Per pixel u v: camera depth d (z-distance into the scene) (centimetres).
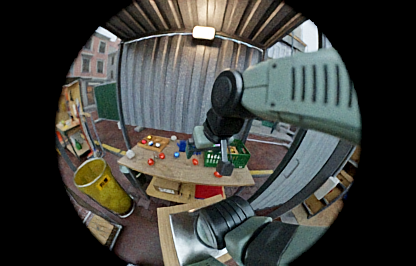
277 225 6.5
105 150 136.1
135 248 28.2
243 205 15.3
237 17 32.6
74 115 74.2
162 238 22.7
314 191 17.5
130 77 70.5
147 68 68.8
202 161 77.9
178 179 55.3
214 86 12.3
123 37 40.6
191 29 49.6
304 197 21.0
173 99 88.4
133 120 96.0
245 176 66.7
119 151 148.7
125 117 93.3
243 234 7.8
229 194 125.7
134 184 95.4
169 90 82.5
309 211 62.8
